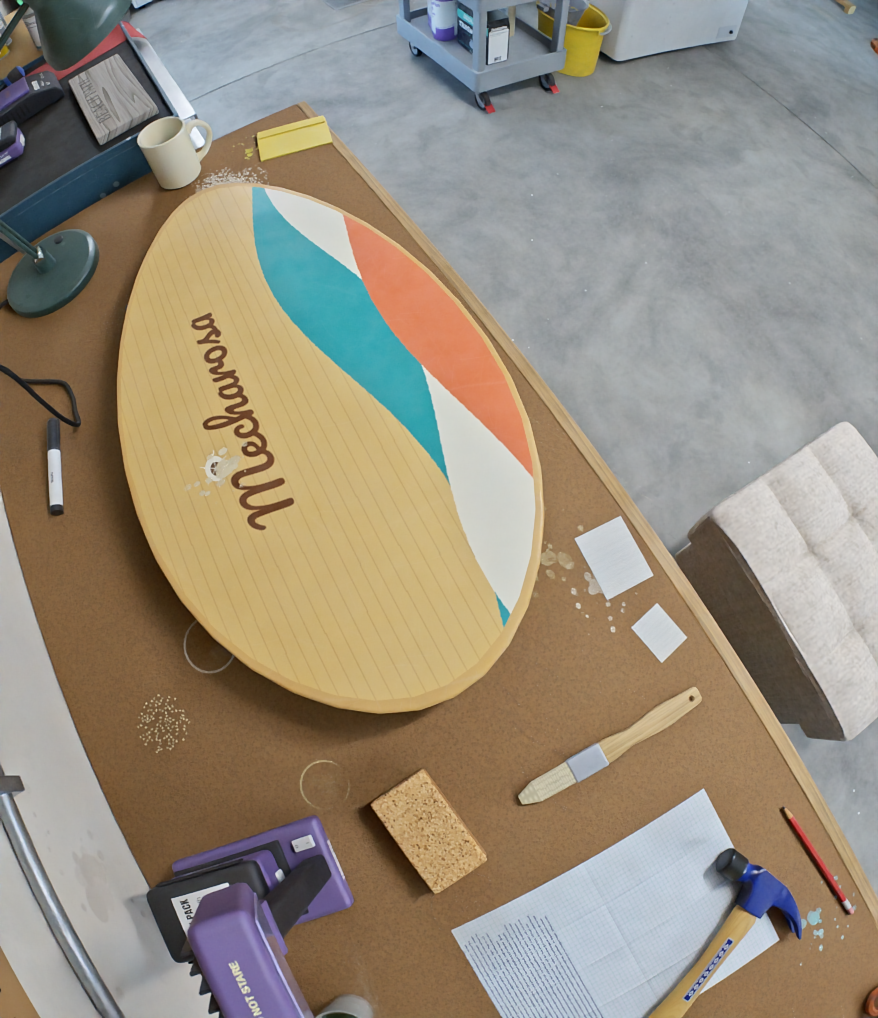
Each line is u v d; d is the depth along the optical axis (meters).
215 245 0.717
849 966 0.474
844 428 1.170
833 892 0.508
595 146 2.063
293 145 0.858
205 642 0.619
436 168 2.027
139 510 0.604
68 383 0.731
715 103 2.183
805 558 1.094
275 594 0.572
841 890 0.503
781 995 0.473
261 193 0.746
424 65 2.269
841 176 2.047
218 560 0.584
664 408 1.691
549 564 0.638
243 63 2.347
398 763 0.577
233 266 0.704
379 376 0.644
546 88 2.171
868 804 1.309
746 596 1.138
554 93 2.183
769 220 1.941
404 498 0.600
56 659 0.614
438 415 0.627
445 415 0.627
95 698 0.600
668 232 1.912
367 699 0.539
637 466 1.635
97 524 0.665
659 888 0.525
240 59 2.363
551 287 1.835
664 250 1.885
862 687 0.986
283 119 0.888
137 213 0.830
